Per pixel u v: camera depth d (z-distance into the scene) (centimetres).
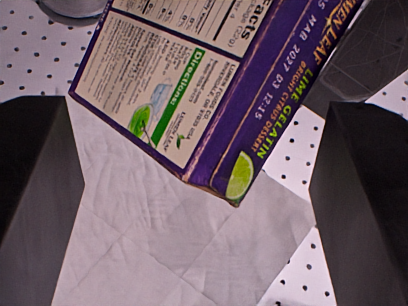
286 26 10.9
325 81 11.8
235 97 11.3
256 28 10.9
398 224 7.3
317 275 47.8
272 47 11.0
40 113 9.4
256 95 11.5
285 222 49.1
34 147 8.6
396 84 55.0
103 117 14.9
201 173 12.1
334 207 9.6
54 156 9.3
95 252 46.7
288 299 46.9
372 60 11.7
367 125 9.4
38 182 8.4
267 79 11.4
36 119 9.3
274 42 11.0
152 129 13.1
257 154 12.7
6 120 9.2
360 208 8.1
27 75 51.8
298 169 51.0
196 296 46.2
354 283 8.3
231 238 48.1
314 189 11.3
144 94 13.5
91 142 50.0
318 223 10.9
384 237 7.1
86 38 53.7
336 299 9.4
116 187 48.8
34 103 9.7
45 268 8.8
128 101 14.1
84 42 53.5
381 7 11.4
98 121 50.8
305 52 11.6
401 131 9.3
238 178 12.9
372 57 11.6
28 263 7.9
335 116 9.6
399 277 6.6
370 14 11.4
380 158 8.6
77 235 47.1
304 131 52.4
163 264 46.9
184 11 12.8
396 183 8.1
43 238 8.7
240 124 11.8
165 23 13.3
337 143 9.5
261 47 10.9
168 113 12.6
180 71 12.6
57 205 9.5
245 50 11.0
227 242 48.0
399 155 8.7
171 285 46.3
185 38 12.6
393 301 6.7
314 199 11.3
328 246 10.0
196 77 12.1
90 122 50.7
